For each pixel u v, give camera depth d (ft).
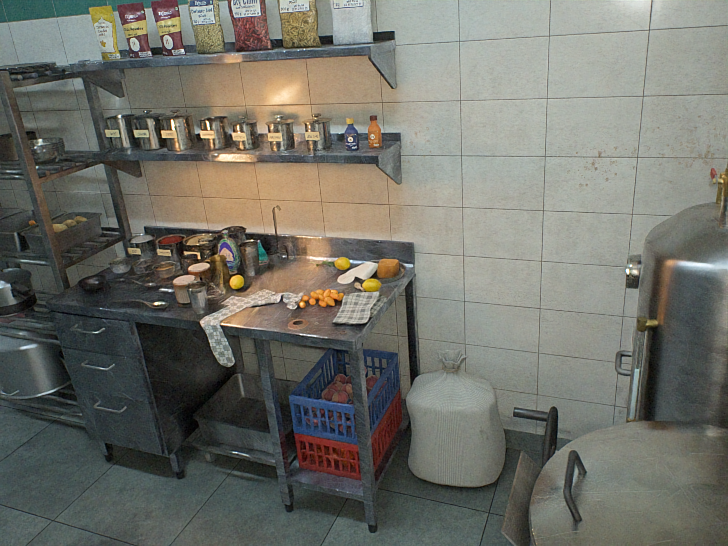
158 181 9.521
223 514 8.293
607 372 8.018
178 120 8.134
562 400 8.420
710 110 6.452
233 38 8.127
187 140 8.271
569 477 3.556
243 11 7.366
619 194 7.109
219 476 8.987
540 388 8.473
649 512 3.442
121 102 9.197
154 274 8.842
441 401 7.923
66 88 9.476
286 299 7.682
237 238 8.704
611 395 8.124
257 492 8.624
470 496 8.236
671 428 4.146
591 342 7.939
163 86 8.816
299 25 7.190
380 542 7.652
